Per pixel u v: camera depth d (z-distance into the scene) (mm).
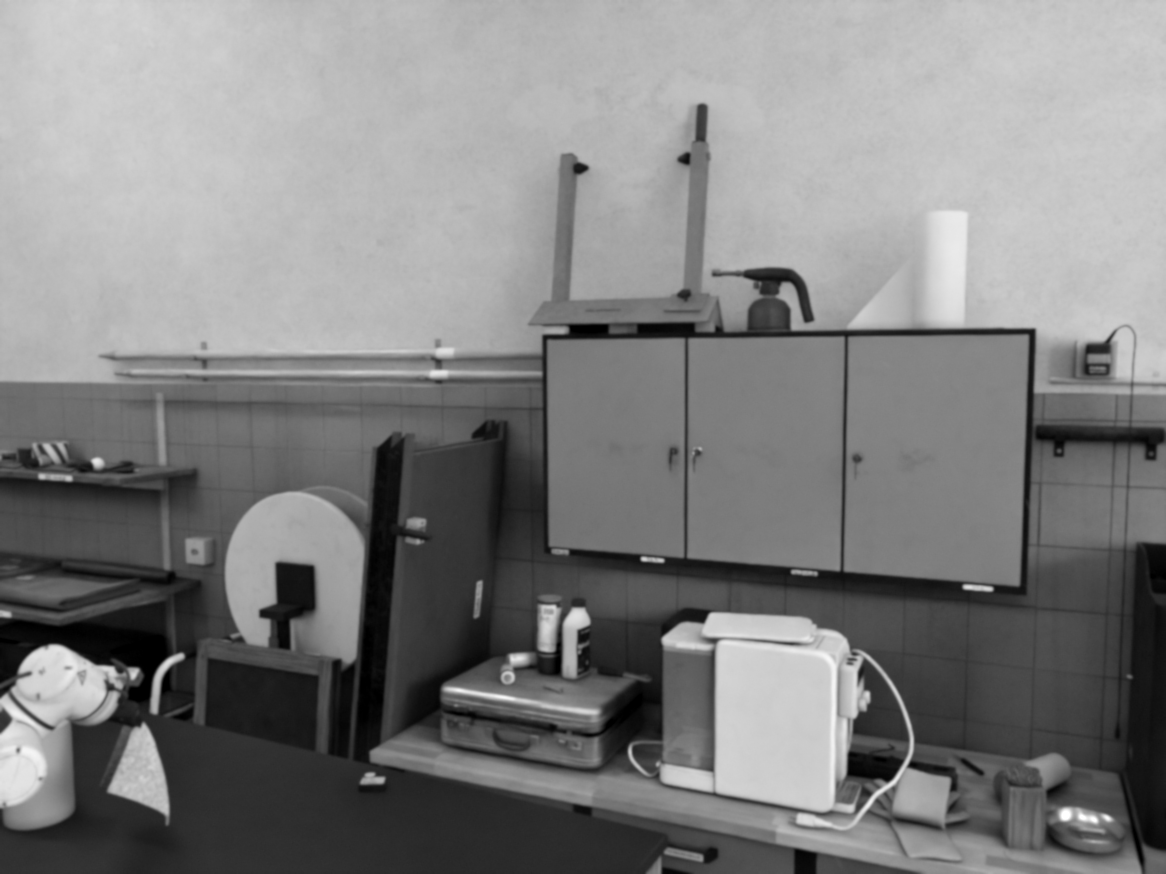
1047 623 2366
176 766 2297
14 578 3502
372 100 3028
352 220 3096
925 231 2259
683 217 2657
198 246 3364
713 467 2474
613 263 2751
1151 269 2222
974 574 2243
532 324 2626
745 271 2479
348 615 3015
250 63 3207
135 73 3413
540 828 1989
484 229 2908
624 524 2587
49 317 3692
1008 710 2419
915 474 2277
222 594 3446
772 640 2155
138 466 3463
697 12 2593
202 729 2522
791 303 2558
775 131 2537
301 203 3171
